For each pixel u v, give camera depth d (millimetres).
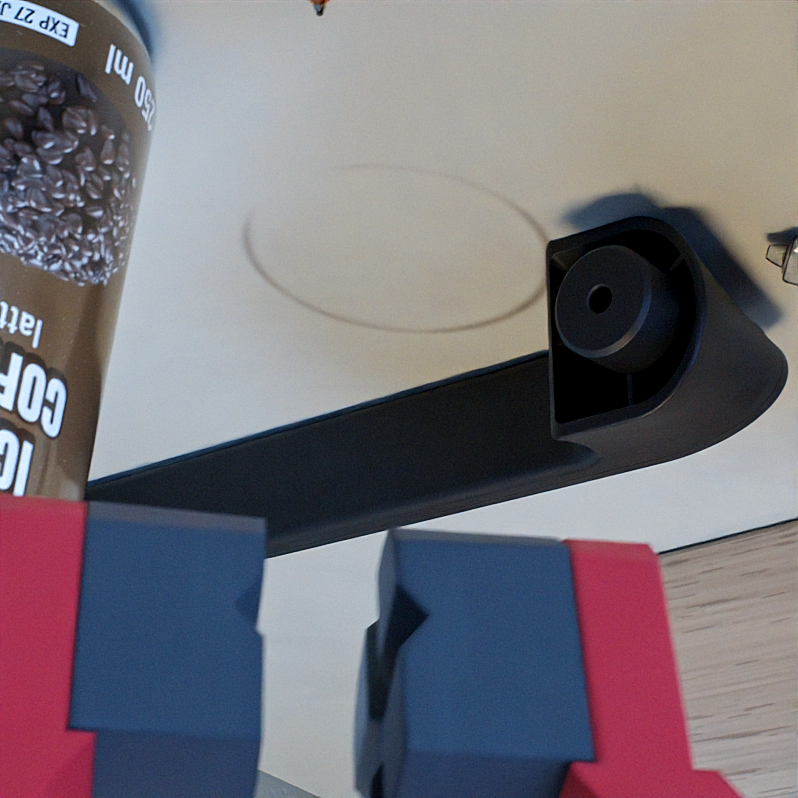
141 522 111
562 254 367
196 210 373
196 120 348
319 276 388
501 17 316
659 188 351
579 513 464
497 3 313
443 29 320
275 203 368
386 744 110
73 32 301
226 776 104
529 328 396
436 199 362
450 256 377
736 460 434
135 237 383
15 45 295
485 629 109
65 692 102
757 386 368
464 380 413
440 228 370
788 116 329
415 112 340
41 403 281
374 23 321
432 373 416
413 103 338
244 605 110
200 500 451
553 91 331
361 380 421
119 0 317
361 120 344
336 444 430
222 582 109
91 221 296
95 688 103
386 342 407
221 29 326
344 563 502
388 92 336
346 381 422
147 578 108
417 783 105
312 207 368
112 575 108
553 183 354
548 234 367
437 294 389
